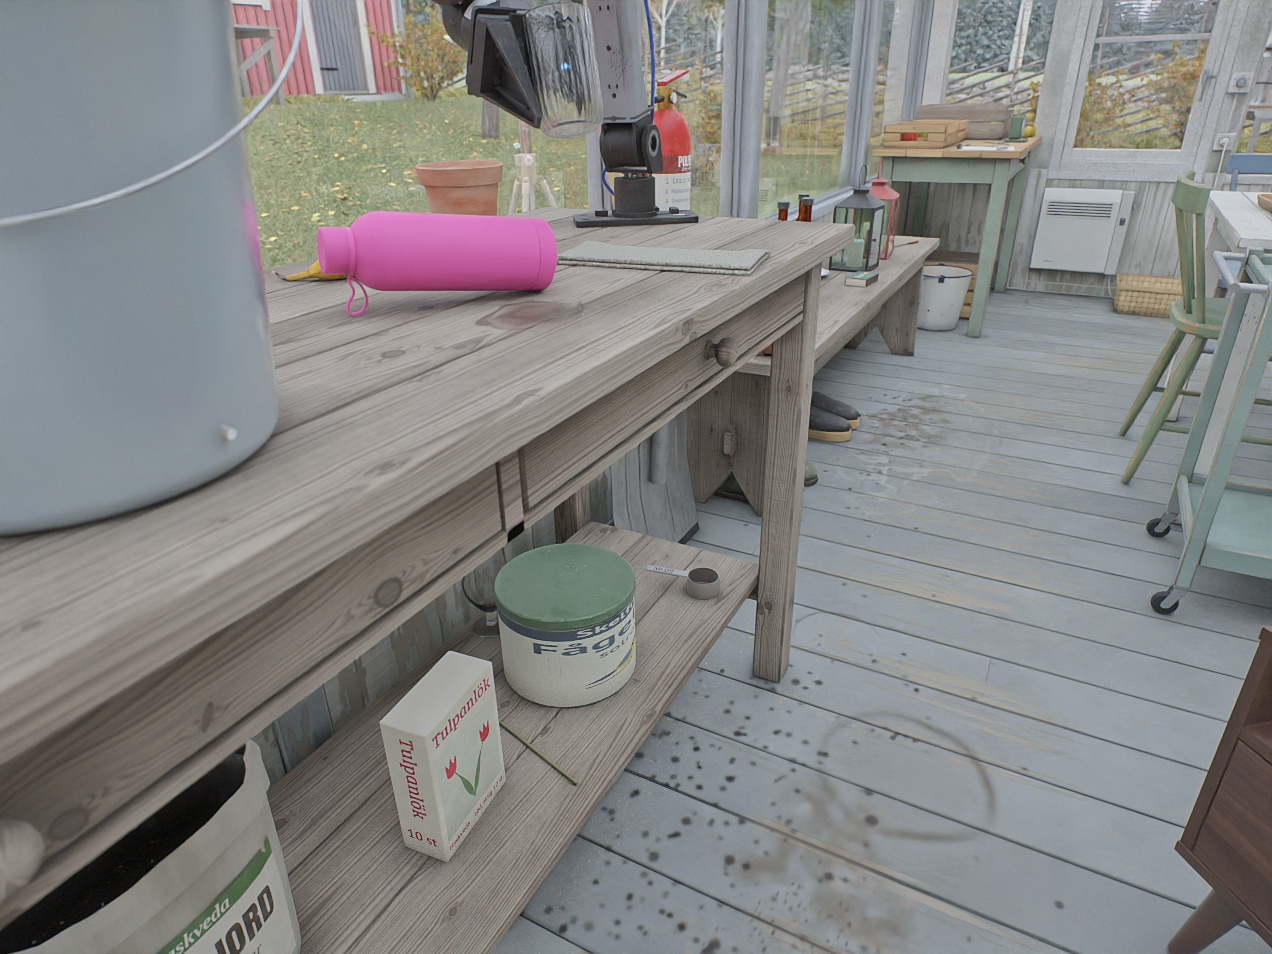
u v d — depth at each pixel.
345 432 0.494
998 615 1.672
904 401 2.806
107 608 0.328
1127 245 3.967
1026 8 20.863
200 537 0.380
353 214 5.867
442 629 1.462
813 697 1.459
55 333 0.344
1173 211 3.825
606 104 1.136
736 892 1.109
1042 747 1.339
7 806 0.330
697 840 1.187
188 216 0.373
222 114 0.387
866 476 2.276
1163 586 1.756
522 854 0.916
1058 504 2.104
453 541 0.556
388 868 0.902
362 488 0.423
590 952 1.036
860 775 1.293
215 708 0.410
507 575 1.165
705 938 1.050
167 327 0.377
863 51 3.196
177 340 0.383
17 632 0.314
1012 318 3.757
